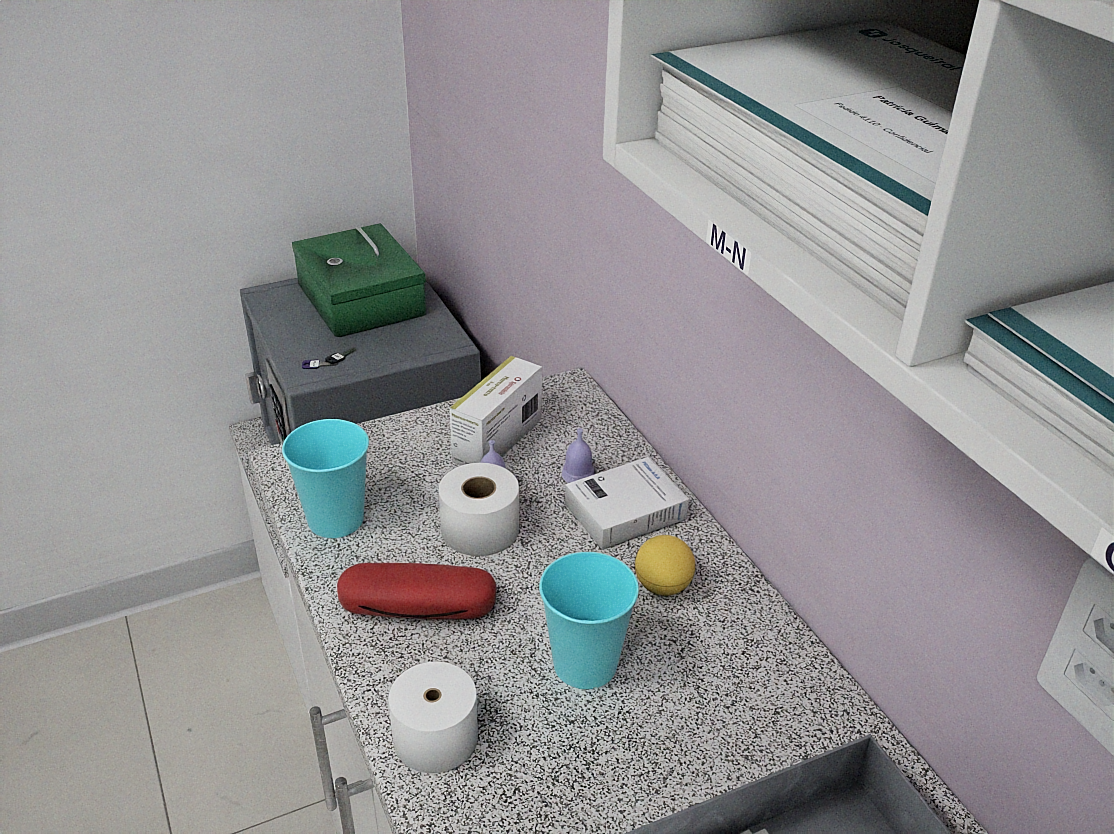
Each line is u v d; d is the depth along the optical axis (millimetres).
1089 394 402
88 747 1976
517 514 1180
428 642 1074
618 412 1387
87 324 1879
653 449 1328
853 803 933
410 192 2006
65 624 2192
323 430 1191
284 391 1665
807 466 1037
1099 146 431
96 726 2013
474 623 1095
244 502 2227
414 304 1793
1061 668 779
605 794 939
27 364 1871
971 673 891
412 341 1754
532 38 1370
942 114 544
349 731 1233
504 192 1588
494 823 915
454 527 1158
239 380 2067
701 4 618
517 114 1474
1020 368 427
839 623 1053
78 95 1673
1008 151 410
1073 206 445
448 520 1160
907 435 892
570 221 1400
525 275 1592
